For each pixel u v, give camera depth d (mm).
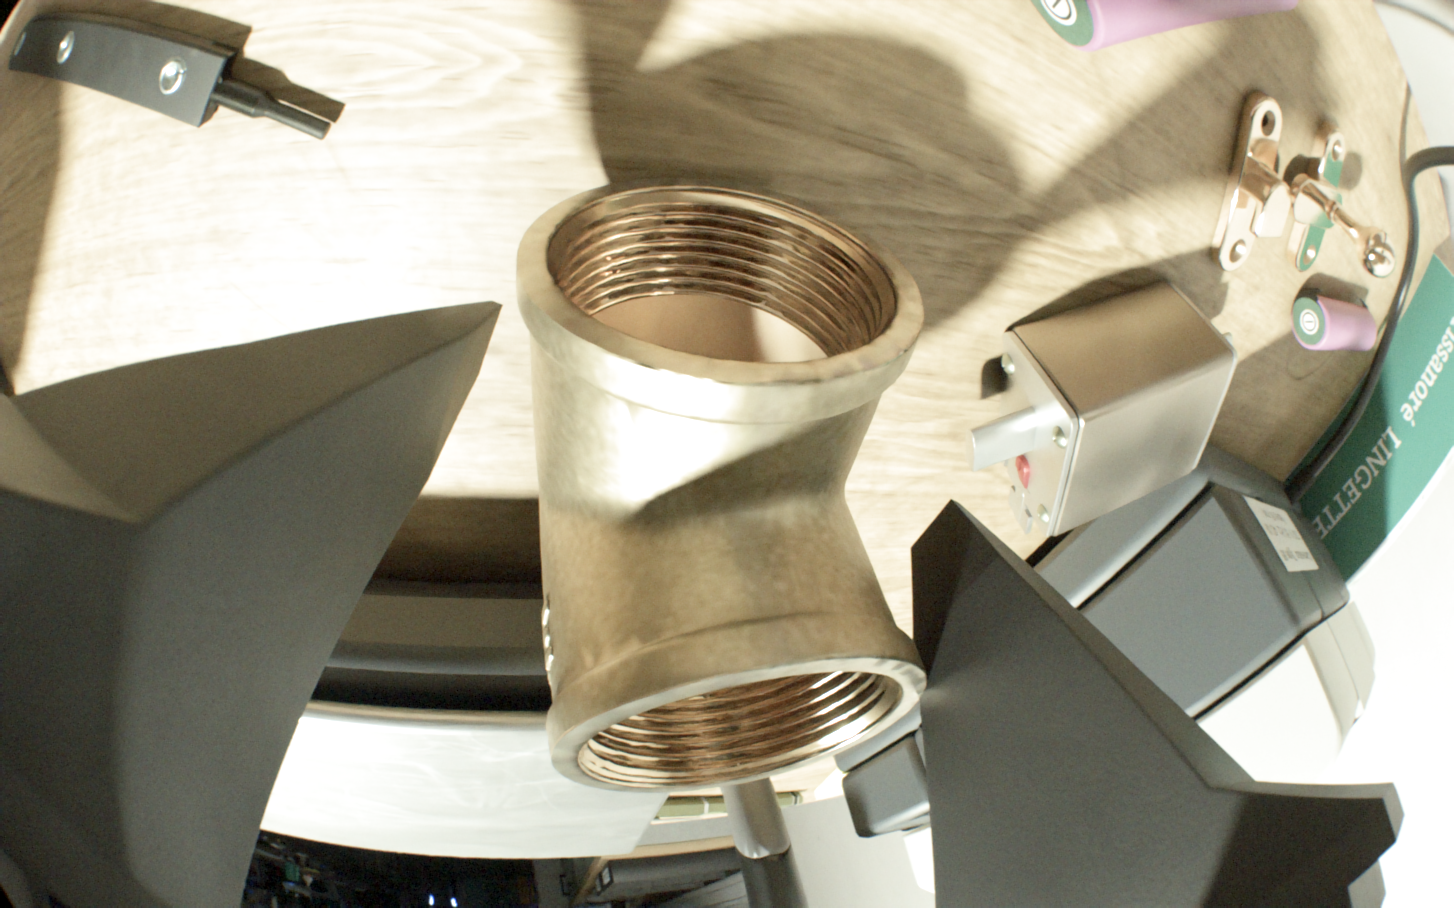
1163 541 159
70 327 59
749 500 71
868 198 99
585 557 73
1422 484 160
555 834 207
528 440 121
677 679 58
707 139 86
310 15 50
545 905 3416
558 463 76
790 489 73
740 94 81
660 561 68
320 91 60
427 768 128
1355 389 207
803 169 93
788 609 65
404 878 6333
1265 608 122
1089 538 184
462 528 135
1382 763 236
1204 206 110
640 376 57
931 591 84
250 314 81
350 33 56
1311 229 113
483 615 127
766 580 67
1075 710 58
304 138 65
